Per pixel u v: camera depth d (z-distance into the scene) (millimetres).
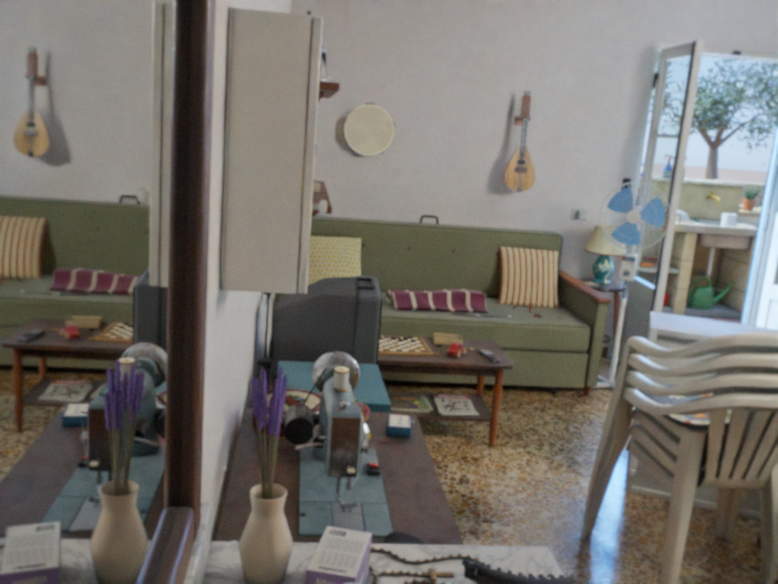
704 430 2562
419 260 5044
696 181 7359
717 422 2427
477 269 5099
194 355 810
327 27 4885
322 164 5069
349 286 2678
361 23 4901
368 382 2318
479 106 5094
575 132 5200
